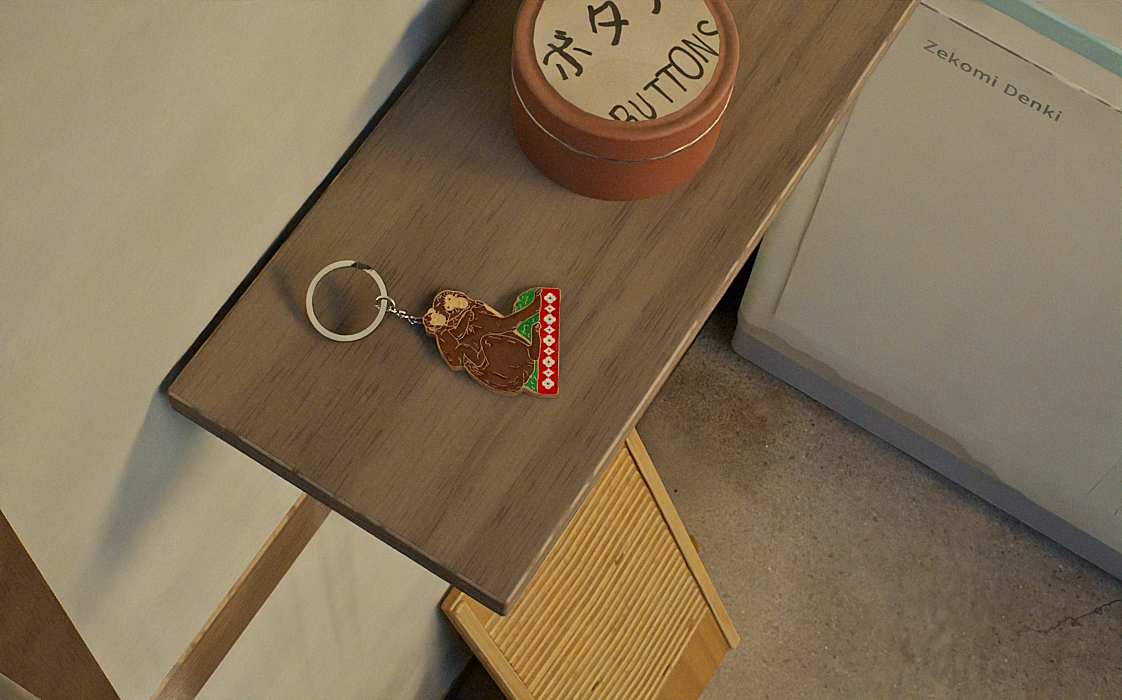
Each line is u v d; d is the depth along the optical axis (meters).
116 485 0.740
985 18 1.383
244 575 0.971
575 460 0.716
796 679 1.959
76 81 0.536
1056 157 1.462
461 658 1.807
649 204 0.761
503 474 0.713
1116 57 1.332
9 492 0.651
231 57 0.620
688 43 0.732
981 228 1.595
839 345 1.899
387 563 1.280
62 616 0.756
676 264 0.751
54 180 0.557
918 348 1.816
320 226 0.748
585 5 0.736
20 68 0.505
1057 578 2.017
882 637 1.981
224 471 0.852
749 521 2.023
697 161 0.757
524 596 1.613
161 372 0.717
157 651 0.911
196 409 0.716
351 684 1.401
